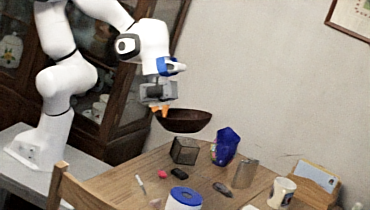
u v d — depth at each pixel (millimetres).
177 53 3323
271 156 3207
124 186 2702
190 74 3313
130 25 2631
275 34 3099
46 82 2682
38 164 2839
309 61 3054
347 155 3053
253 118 3213
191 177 2913
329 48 3006
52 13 2743
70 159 2995
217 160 3043
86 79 2800
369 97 2968
